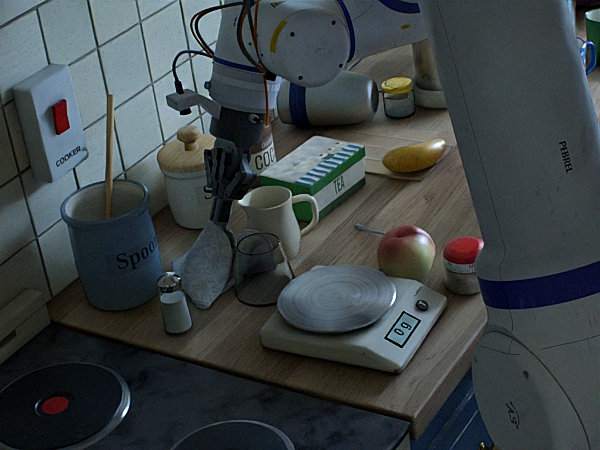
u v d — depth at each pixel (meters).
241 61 1.630
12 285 1.679
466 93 1.045
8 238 1.657
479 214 1.090
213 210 1.727
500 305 1.076
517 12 1.013
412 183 1.929
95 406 1.508
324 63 1.503
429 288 1.612
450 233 1.779
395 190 1.916
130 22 1.811
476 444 1.754
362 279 1.612
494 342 1.088
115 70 1.800
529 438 1.079
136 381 1.559
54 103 1.644
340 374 1.514
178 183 1.847
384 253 1.645
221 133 1.671
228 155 1.689
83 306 1.732
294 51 1.481
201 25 1.968
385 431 1.409
